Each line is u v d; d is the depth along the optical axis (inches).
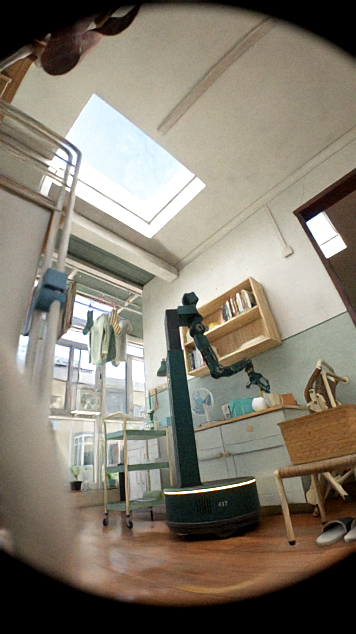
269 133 88.23
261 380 87.76
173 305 135.42
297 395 77.59
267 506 58.89
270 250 102.10
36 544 2.38
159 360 129.52
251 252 108.81
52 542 2.48
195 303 84.45
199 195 107.36
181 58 66.95
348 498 42.13
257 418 66.34
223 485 48.59
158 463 79.41
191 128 84.69
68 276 143.74
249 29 60.81
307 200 96.48
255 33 60.52
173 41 62.91
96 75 67.98
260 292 94.76
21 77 36.47
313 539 33.58
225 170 99.16
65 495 2.87
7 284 14.64
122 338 153.10
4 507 2.53
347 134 89.14
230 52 65.36
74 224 104.41
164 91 74.19
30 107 71.95
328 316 78.36
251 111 81.47
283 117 83.67
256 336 94.04
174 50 64.97
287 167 100.18
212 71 69.27
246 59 68.17
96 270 142.60
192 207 111.93
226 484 48.78
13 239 16.24
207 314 113.53
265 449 62.29
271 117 83.50
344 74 71.04
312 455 36.50
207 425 75.93
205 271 125.82
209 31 61.20
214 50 65.71
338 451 34.13
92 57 63.73
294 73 71.73
